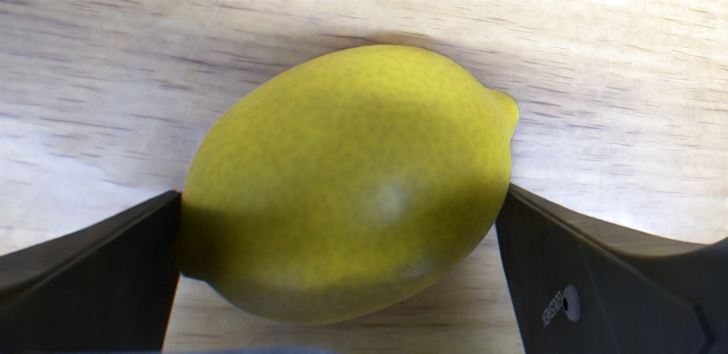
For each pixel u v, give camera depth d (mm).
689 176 193
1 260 67
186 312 136
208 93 143
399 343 155
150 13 139
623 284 89
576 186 178
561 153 177
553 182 176
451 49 168
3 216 121
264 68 149
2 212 121
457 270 163
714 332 70
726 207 197
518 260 134
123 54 136
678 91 194
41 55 128
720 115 199
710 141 197
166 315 109
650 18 192
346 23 157
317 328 148
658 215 188
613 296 92
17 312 57
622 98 186
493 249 167
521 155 173
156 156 137
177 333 135
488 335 165
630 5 190
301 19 153
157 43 139
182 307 136
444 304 161
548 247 117
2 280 59
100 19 134
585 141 181
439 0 167
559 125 178
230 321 140
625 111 186
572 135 179
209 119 142
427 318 159
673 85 193
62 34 130
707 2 200
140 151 135
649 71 190
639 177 186
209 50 144
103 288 81
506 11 174
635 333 85
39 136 126
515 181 172
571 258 107
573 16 182
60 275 68
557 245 113
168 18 140
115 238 85
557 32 180
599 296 96
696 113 196
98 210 130
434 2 167
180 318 135
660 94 191
